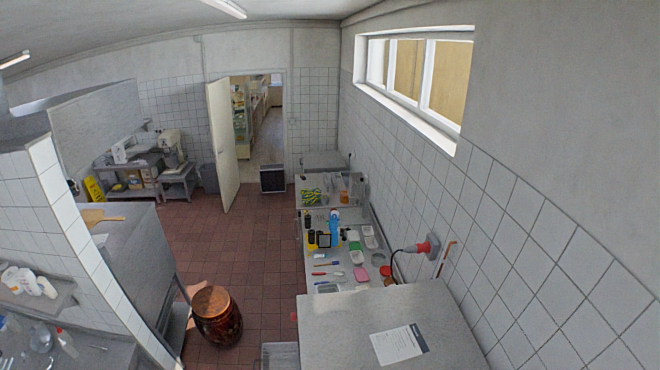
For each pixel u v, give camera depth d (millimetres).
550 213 654
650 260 317
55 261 922
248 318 2493
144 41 3386
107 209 1686
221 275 2987
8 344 889
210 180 4471
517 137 800
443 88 6057
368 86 3149
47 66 3083
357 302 1108
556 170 633
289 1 2145
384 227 2354
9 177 677
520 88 752
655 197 317
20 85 3079
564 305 559
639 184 360
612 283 411
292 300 2746
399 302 1102
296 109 4389
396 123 1970
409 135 1752
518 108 777
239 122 6199
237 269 3099
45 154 758
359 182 2381
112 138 1265
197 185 4734
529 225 746
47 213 792
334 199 2943
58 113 808
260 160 5939
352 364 845
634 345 306
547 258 655
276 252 3413
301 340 934
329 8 2596
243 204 4372
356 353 886
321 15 3248
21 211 762
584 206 529
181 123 4201
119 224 1545
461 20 1017
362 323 1010
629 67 347
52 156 803
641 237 349
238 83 5050
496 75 866
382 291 1162
